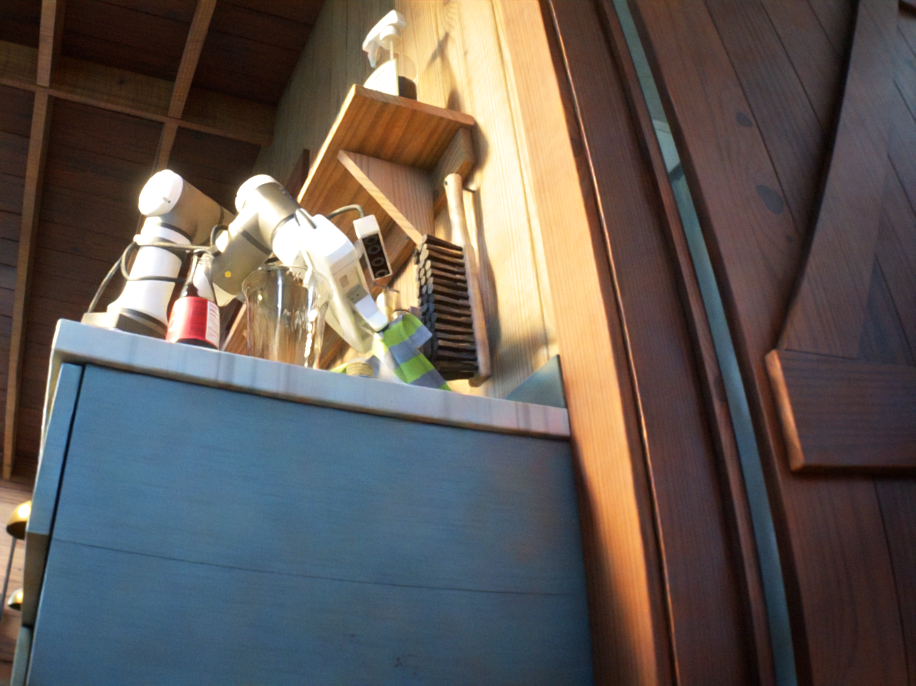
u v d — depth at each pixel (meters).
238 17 2.721
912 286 0.877
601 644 0.616
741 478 0.661
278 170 2.740
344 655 0.583
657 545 0.616
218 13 2.712
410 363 0.877
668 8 1.099
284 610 0.594
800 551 0.609
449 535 0.671
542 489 0.724
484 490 0.707
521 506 0.707
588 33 1.041
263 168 3.052
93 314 1.109
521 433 0.753
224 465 0.655
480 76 1.243
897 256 0.905
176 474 0.639
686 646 0.557
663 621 0.573
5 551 4.675
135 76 2.980
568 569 0.679
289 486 0.660
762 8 1.196
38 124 2.945
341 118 1.214
